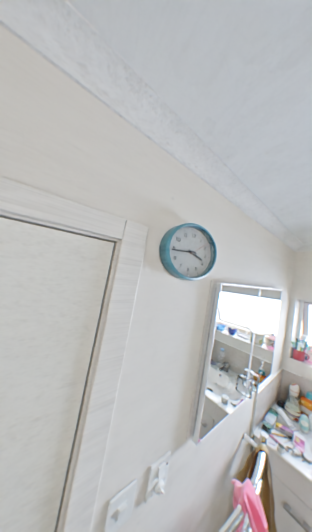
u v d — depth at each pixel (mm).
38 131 235
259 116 319
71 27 222
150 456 411
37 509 265
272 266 915
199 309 505
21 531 253
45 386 262
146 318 378
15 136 220
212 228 524
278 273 992
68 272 273
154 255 382
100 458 313
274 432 862
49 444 271
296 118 316
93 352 309
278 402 1071
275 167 448
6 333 229
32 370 250
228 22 209
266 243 835
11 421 238
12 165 220
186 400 491
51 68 240
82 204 277
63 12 211
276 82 264
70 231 275
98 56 249
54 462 277
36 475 261
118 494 352
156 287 391
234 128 349
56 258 261
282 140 366
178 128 355
